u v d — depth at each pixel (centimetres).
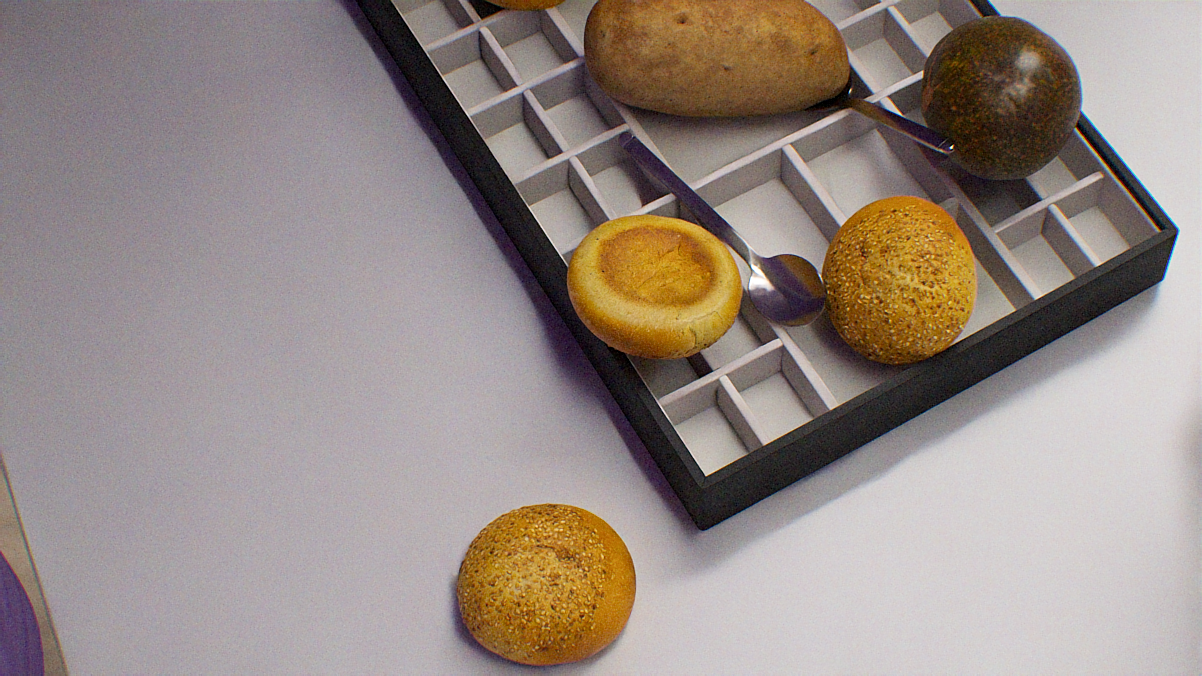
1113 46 108.6
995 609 93.0
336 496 97.2
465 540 95.9
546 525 92.3
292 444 98.7
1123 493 95.6
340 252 104.0
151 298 103.1
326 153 107.1
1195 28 109.1
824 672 91.9
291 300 102.7
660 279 94.3
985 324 99.2
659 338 92.9
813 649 92.5
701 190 101.3
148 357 101.4
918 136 97.1
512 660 92.8
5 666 86.7
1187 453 96.5
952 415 98.0
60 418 99.9
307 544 96.1
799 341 99.1
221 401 100.0
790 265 97.8
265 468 98.1
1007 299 99.9
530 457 97.9
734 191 102.9
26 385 100.9
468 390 99.8
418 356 100.8
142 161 107.3
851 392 97.6
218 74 110.0
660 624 93.4
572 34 106.0
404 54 106.5
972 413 98.0
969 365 96.3
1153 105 106.6
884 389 93.9
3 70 110.9
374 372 100.5
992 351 96.4
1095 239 101.3
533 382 99.9
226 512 97.0
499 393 99.6
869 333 94.6
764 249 101.8
